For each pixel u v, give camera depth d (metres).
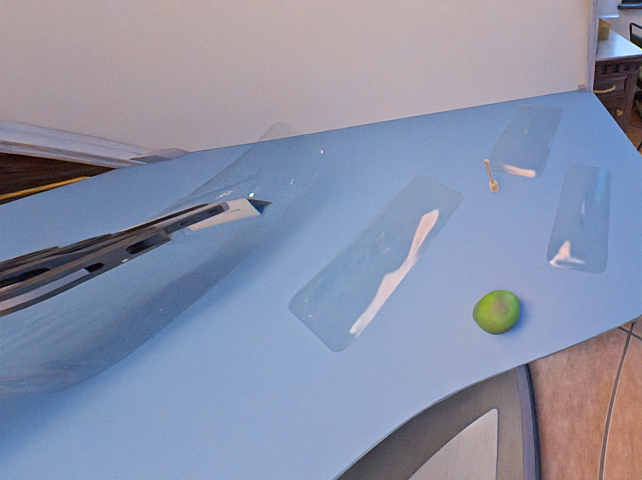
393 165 0.585
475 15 0.667
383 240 0.412
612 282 0.378
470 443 0.415
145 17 0.434
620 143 0.691
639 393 0.625
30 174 0.629
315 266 0.355
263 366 0.270
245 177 0.510
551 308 0.341
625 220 0.483
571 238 0.448
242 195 0.468
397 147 0.645
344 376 0.257
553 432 0.565
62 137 0.507
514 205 0.509
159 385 0.275
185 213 0.303
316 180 0.516
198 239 0.395
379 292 0.334
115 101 0.495
